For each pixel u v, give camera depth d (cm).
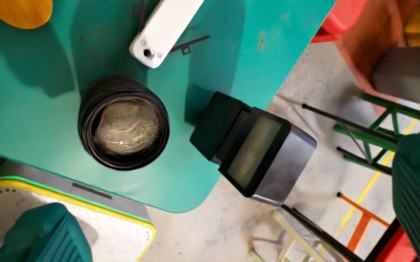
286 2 30.0
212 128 24.8
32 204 64.6
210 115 26.1
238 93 31.0
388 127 193.0
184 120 28.8
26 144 22.2
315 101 144.0
